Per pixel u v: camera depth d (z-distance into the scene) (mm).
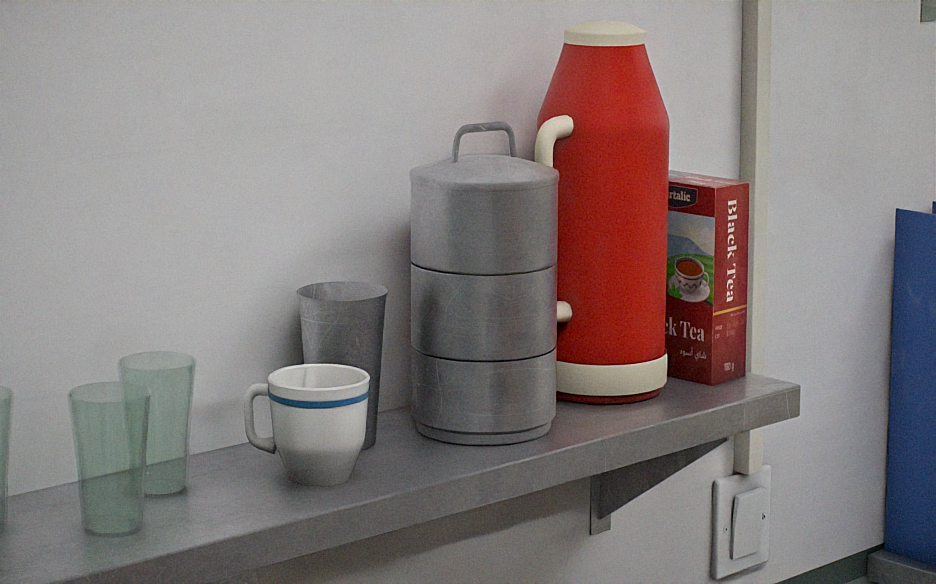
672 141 2112
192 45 1712
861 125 2318
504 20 1941
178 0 1698
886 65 2338
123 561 1492
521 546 2027
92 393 1682
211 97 1730
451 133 1912
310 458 1657
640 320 1906
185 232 1727
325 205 1823
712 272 1962
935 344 2342
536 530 2039
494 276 1756
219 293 1756
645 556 2150
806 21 2235
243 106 1753
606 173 1878
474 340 1763
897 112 2361
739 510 2216
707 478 2203
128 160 1682
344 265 1844
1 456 1630
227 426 1776
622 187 1881
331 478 1668
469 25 1913
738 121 2177
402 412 1884
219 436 1772
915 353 2363
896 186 2374
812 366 2303
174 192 1715
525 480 1749
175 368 1734
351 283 1805
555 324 1811
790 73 2226
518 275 1762
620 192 1881
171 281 1722
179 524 1574
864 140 2325
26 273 1629
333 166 1824
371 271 1865
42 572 1467
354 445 1667
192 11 1708
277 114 1778
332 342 1742
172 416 1737
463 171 1766
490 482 1722
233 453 1756
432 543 1949
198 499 1634
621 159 1877
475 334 1763
